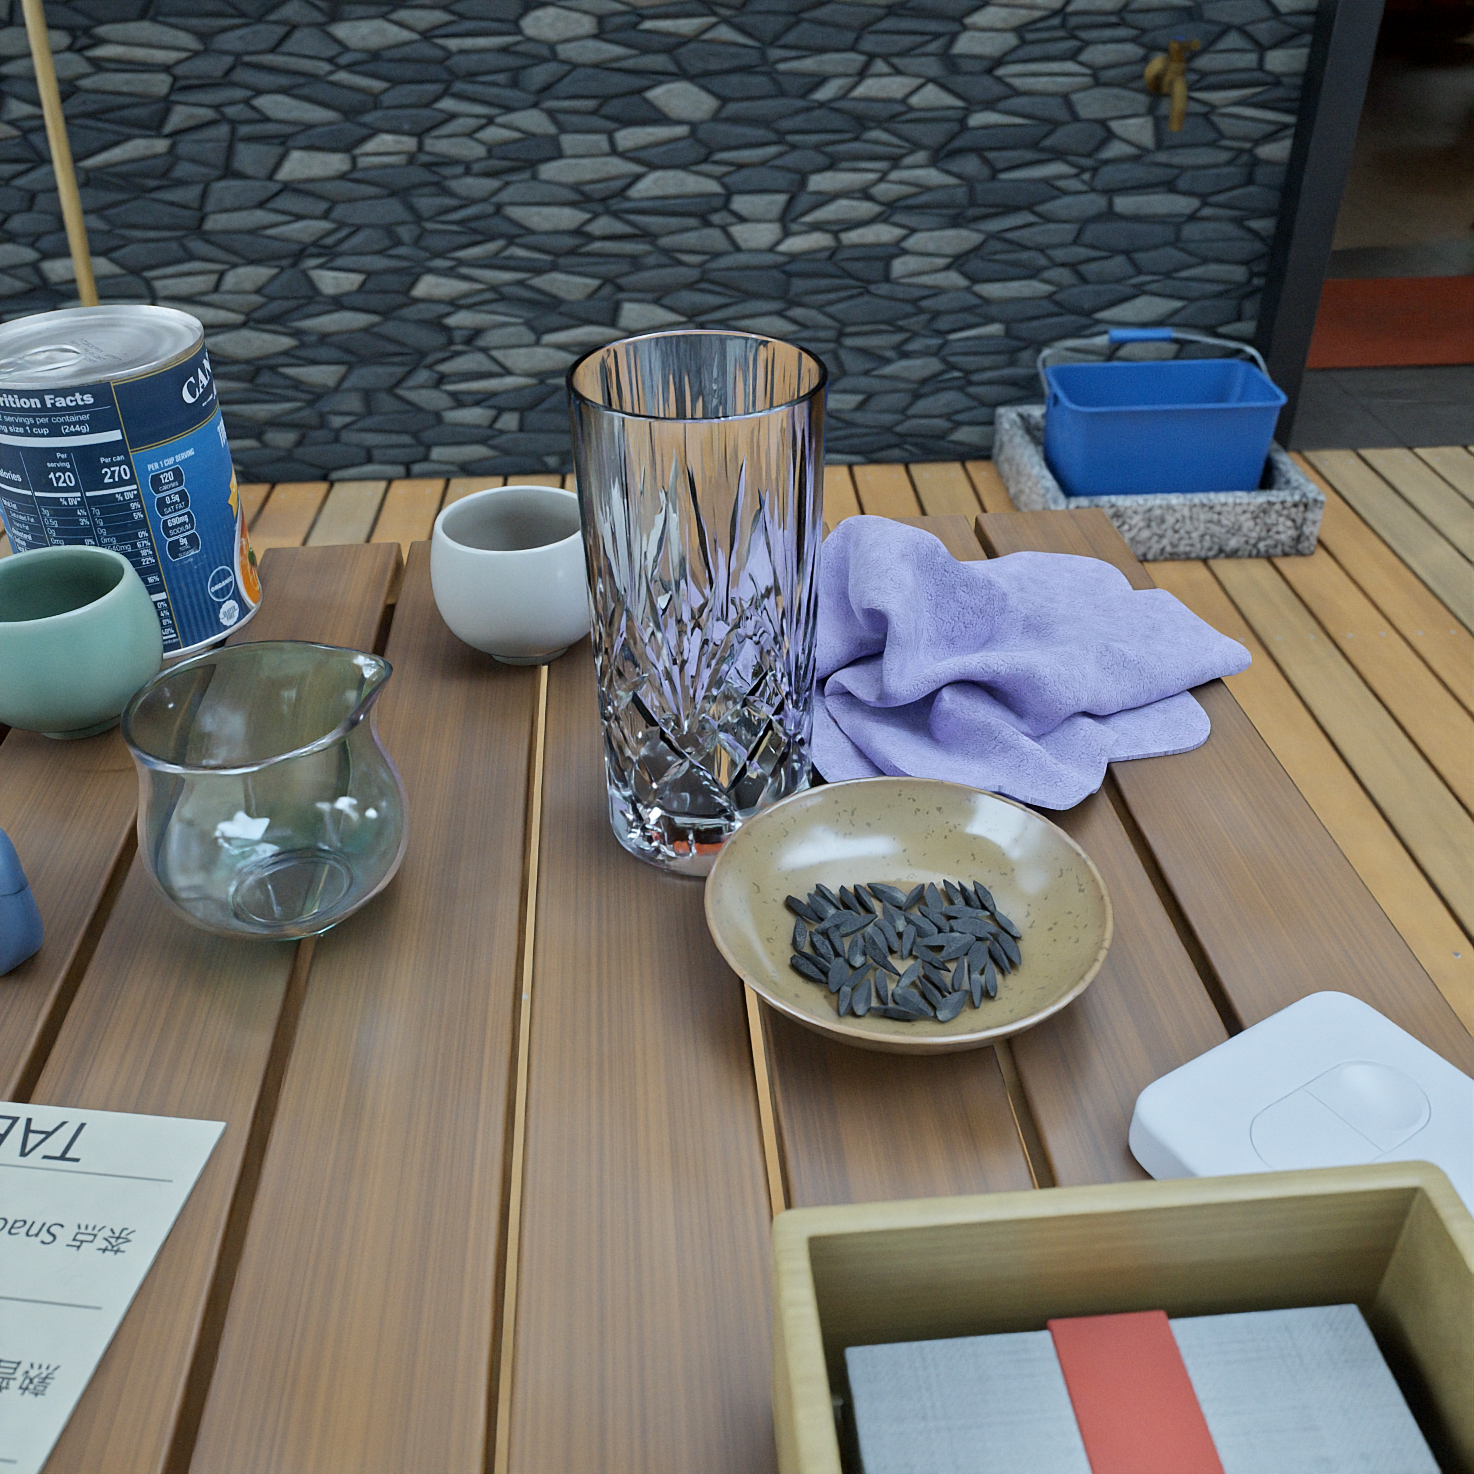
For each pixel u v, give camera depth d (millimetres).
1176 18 2130
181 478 529
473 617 519
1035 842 419
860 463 2502
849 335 2373
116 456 509
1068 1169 347
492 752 499
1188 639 539
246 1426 295
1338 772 1714
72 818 470
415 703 526
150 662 502
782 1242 261
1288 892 432
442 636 567
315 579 609
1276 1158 330
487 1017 392
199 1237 334
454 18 2080
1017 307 2362
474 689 534
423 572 614
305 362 2352
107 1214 338
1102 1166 348
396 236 2247
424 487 2439
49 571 519
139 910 431
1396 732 1784
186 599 549
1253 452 2196
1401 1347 282
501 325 2334
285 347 2336
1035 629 534
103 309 561
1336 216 2226
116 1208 340
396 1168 350
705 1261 327
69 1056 382
